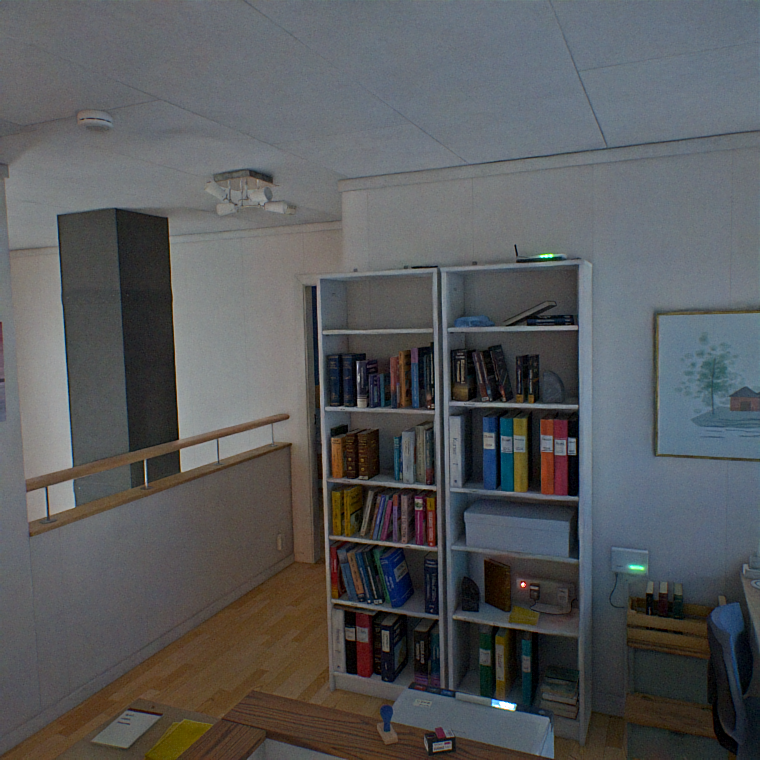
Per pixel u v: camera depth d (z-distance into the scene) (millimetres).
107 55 1747
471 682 3174
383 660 3193
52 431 6039
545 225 3000
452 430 2960
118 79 1919
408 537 3113
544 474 2817
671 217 2797
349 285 3405
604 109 2320
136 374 4168
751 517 2773
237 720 1540
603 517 3007
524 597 3181
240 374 5188
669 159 2782
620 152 2841
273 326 5035
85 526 3297
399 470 3130
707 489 2830
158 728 1712
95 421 4207
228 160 2909
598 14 1582
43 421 6073
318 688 3341
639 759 2748
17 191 3451
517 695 3055
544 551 2855
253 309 5092
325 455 3217
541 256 2727
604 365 2951
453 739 1404
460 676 3165
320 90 2055
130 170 3049
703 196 2744
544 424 2799
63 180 3223
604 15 1588
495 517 2925
